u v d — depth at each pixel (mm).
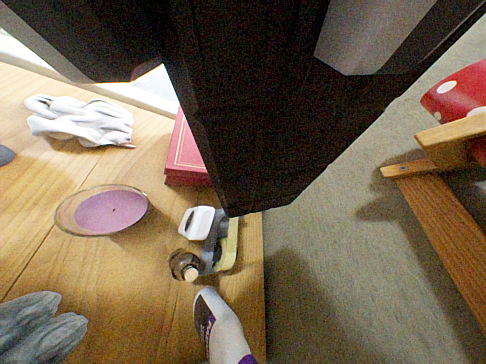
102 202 185
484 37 159
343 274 203
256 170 63
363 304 177
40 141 213
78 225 164
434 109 120
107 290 188
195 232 177
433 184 151
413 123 188
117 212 189
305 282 244
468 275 121
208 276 256
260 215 378
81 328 153
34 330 139
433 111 122
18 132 205
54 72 267
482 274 116
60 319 150
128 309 191
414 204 158
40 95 217
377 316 165
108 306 183
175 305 218
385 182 194
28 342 132
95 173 232
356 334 175
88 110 246
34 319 141
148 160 284
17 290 155
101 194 186
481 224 129
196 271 171
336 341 188
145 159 282
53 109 217
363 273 186
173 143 194
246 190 82
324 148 62
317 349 203
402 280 157
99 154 245
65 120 213
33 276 164
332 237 229
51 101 226
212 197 325
